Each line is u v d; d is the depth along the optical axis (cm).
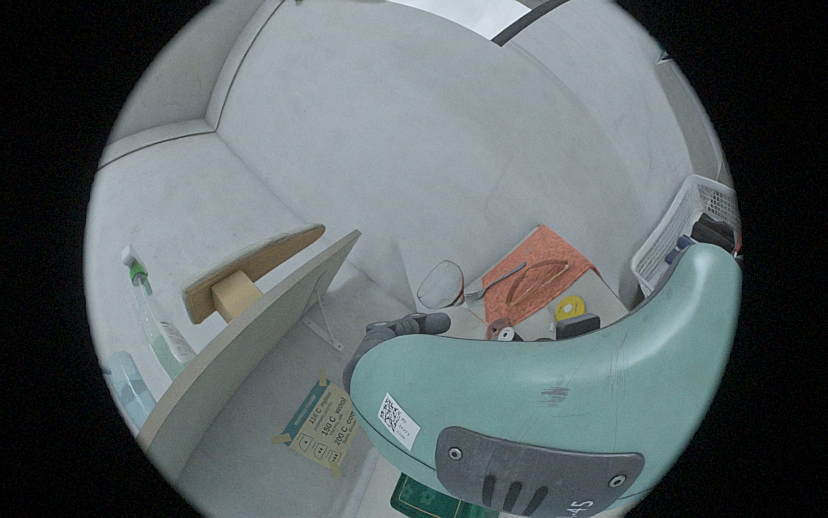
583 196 42.5
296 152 57.6
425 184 54.2
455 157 48.7
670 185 24.2
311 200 65.4
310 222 70.0
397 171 54.2
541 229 45.2
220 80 41.2
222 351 12.9
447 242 60.8
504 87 35.4
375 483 23.2
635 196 34.6
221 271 19.5
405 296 74.7
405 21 28.7
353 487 22.4
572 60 22.6
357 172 57.0
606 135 31.0
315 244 67.1
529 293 35.1
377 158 53.6
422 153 50.2
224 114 52.9
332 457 26.1
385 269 71.2
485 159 46.9
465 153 47.5
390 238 65.0
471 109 41.1
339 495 19.2
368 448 32.4
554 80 29.2
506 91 35.9
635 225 38.4
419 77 39.3
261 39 30.1
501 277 47.0
